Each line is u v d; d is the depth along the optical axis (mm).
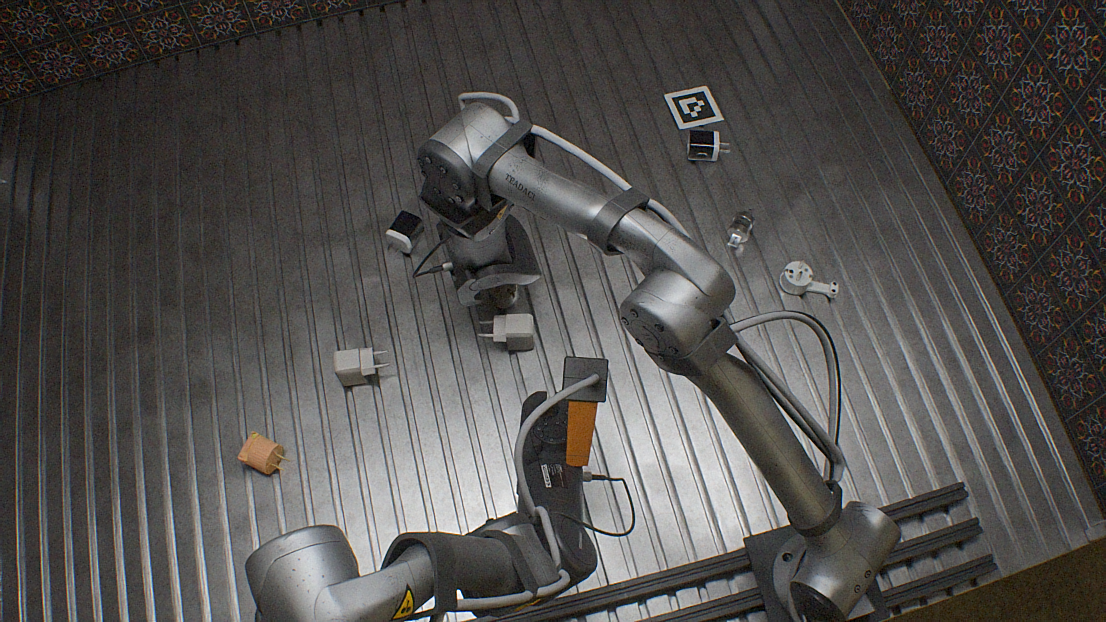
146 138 1218
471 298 956
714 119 1202
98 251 1131
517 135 686
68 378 1046
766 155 1180
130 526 958
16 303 1098
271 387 1035
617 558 934
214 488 978
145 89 1263
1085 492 946
